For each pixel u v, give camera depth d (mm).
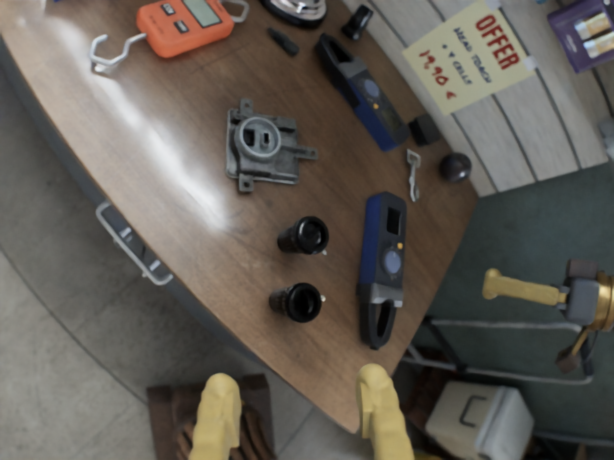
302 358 376
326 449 1307
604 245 544
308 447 1262
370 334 401
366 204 476
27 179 872
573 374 859
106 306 969
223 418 142
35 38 254
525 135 517
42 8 257
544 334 850
